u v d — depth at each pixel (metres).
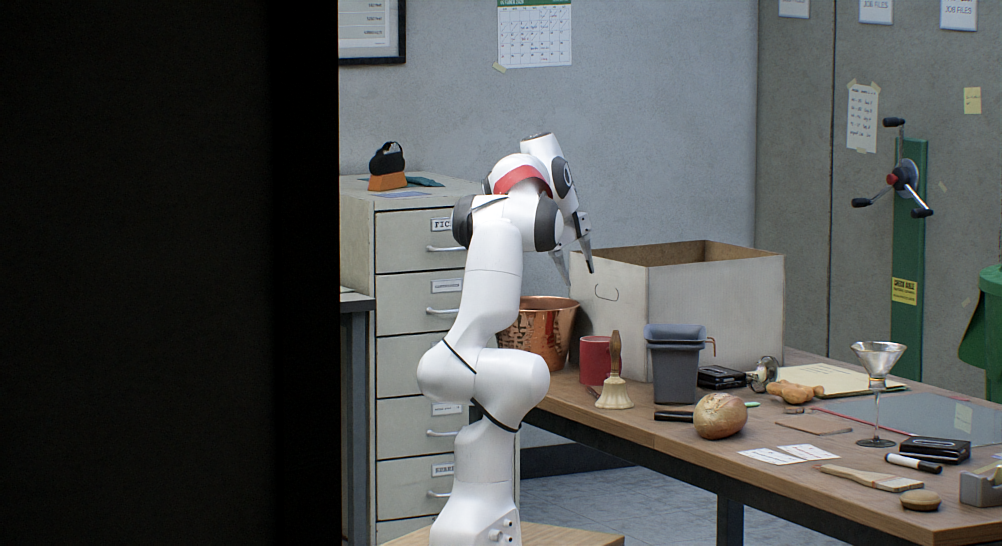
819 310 8.193
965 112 7.478
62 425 2.227
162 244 2.249
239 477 2.314
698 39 8.290
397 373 7.220
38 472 2.222
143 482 2.270
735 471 4.873
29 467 2.218
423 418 7.278
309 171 2.292
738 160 8.425
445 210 7.225
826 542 7.408
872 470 4.794
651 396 5.495
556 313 5.716
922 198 7.659
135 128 2.223
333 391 2.332
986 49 7.375
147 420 2.264
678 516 7.713
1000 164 7.355
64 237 2.206
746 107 8.413
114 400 2.247
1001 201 7.366
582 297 5.829
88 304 2.224
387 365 7.202
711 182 8.386
